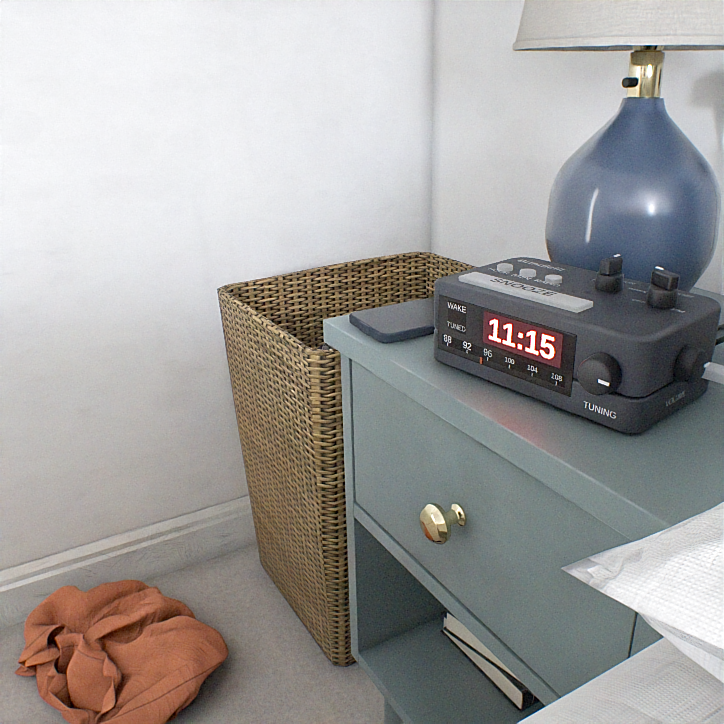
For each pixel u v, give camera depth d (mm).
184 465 1179
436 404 556
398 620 859
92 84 930
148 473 1150
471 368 559
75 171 954
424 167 1232
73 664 932
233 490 1243
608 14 537
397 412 640
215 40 991
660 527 383
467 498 570
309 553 962
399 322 663
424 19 1142
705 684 218
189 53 979
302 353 808
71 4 887
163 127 993
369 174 1182
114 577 1161
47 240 963
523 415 502
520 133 1035
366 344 639
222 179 1060
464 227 1196
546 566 499
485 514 552
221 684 984
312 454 862
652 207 607
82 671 931
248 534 1271
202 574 1206
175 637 968
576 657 490
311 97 1089
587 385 462
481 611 586
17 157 912
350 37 1089
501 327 522
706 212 620
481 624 589
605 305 498
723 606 167
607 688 227
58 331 1009
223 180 1061
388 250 1248
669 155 614
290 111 1079
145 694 893
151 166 1002
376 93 1142
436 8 1138
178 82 984
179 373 1123
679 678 222
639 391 453
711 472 426
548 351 494
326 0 1052
